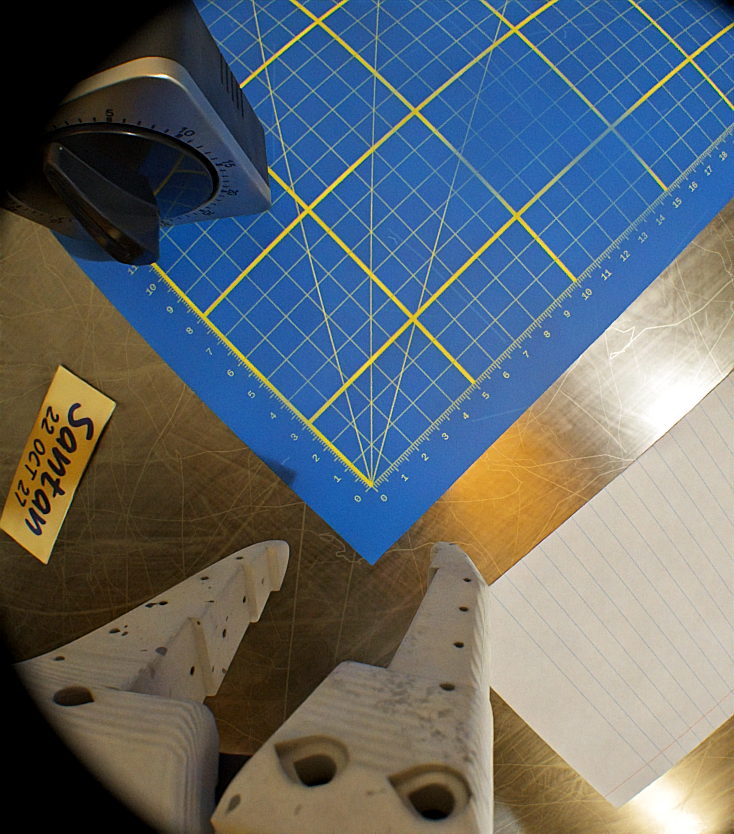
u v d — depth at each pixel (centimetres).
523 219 14.6
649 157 14.8
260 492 14.8
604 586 16.1
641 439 15.8
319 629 15.4
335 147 13.9
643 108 14.7
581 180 14.7
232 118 10.1
